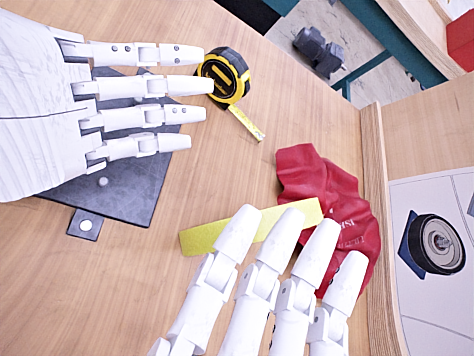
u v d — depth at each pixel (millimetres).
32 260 188
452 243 348
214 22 367
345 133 477
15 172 116
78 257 203
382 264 382
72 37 134
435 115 429
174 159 273
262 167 340
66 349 187
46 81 122
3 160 113
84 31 257
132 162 238
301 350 99
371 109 508
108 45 148
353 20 3067
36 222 195
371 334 360
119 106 246
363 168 476
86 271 203
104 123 159
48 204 202
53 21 245
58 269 194
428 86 1269
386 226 399
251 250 295
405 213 403
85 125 152
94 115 156
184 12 340
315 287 117
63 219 204
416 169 417
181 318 87
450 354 323
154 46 165
